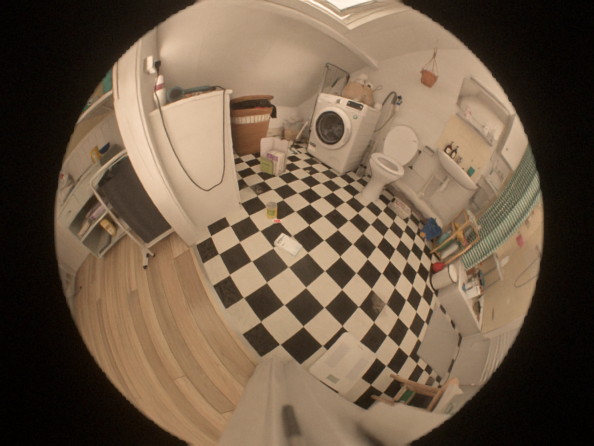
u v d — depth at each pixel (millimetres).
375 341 547
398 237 1068
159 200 422
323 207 1128
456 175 594
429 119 712
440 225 1051
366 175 1654
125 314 274
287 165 1456
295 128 1836
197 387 231
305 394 180
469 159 536
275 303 649
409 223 1226
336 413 107
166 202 459
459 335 417
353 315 649
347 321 626
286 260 809
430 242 1116
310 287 730
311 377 361
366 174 1674
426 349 441
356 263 860
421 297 727
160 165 347
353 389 351
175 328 416
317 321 616
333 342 548
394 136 1033
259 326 560
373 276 814
